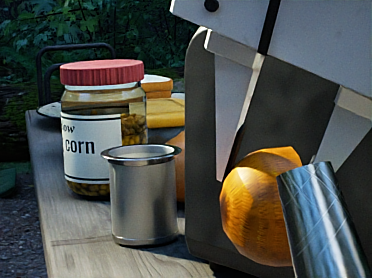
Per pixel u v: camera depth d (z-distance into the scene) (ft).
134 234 2.295
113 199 2.319
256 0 1.199
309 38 1.198
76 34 33.319
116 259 2.218
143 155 2.424
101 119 2.739
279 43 1.221
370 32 1.156
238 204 1.371
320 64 1.213
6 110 15.656
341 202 1.131
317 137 1.741
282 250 1.368
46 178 3.130
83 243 2.360
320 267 1.101
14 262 10.293
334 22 1.169
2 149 15.760
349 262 1.100
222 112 1.382
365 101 1.253
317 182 1.125
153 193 2.279
